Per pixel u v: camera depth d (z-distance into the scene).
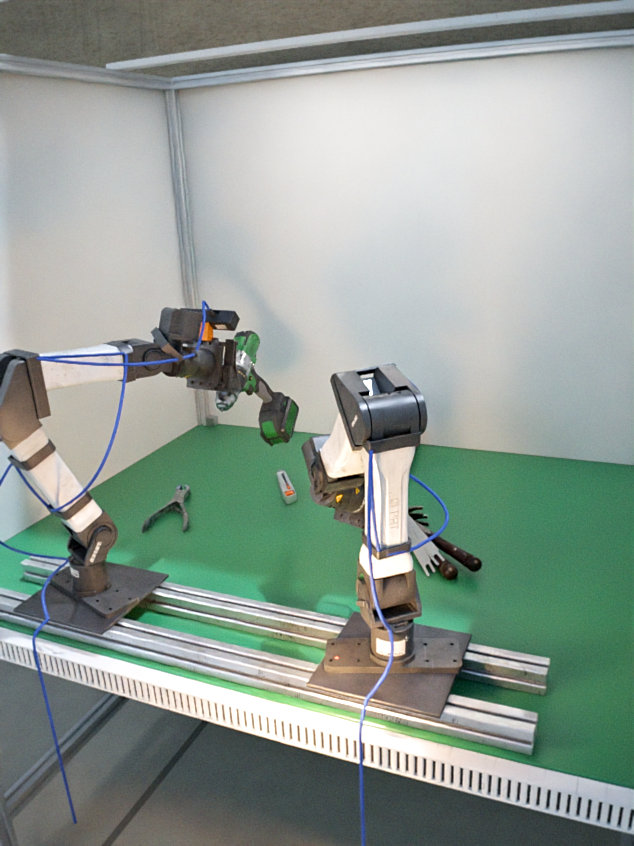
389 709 1.027
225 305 2.160
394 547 1.012
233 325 1.365
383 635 1.045
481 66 1.678
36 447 1.151
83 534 1.235
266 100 1.909
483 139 1.730
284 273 2.051
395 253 1.907
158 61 1.703
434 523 1.596
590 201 1.681
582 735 0.979
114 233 1.857
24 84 1.535
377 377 1.034
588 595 1.299
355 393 0.959
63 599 1.286
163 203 2.035
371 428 0.939
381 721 1.029
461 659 1.078
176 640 1.178
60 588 1.318
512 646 1.174
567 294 1.769
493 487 1.756
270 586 1.385
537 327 1.824
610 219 1.676
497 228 1.785
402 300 1.941
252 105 1.929
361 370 1.032
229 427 2.270
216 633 1.250
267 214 2.014
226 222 2.071
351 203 1.910
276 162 1.955
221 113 1.971
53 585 1.333
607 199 1.665
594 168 1.655
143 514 1.710
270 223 2.019
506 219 1.769
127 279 1.923
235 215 2.053
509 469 1.854
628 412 1.801
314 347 2.089
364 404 0.938
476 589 1.339
